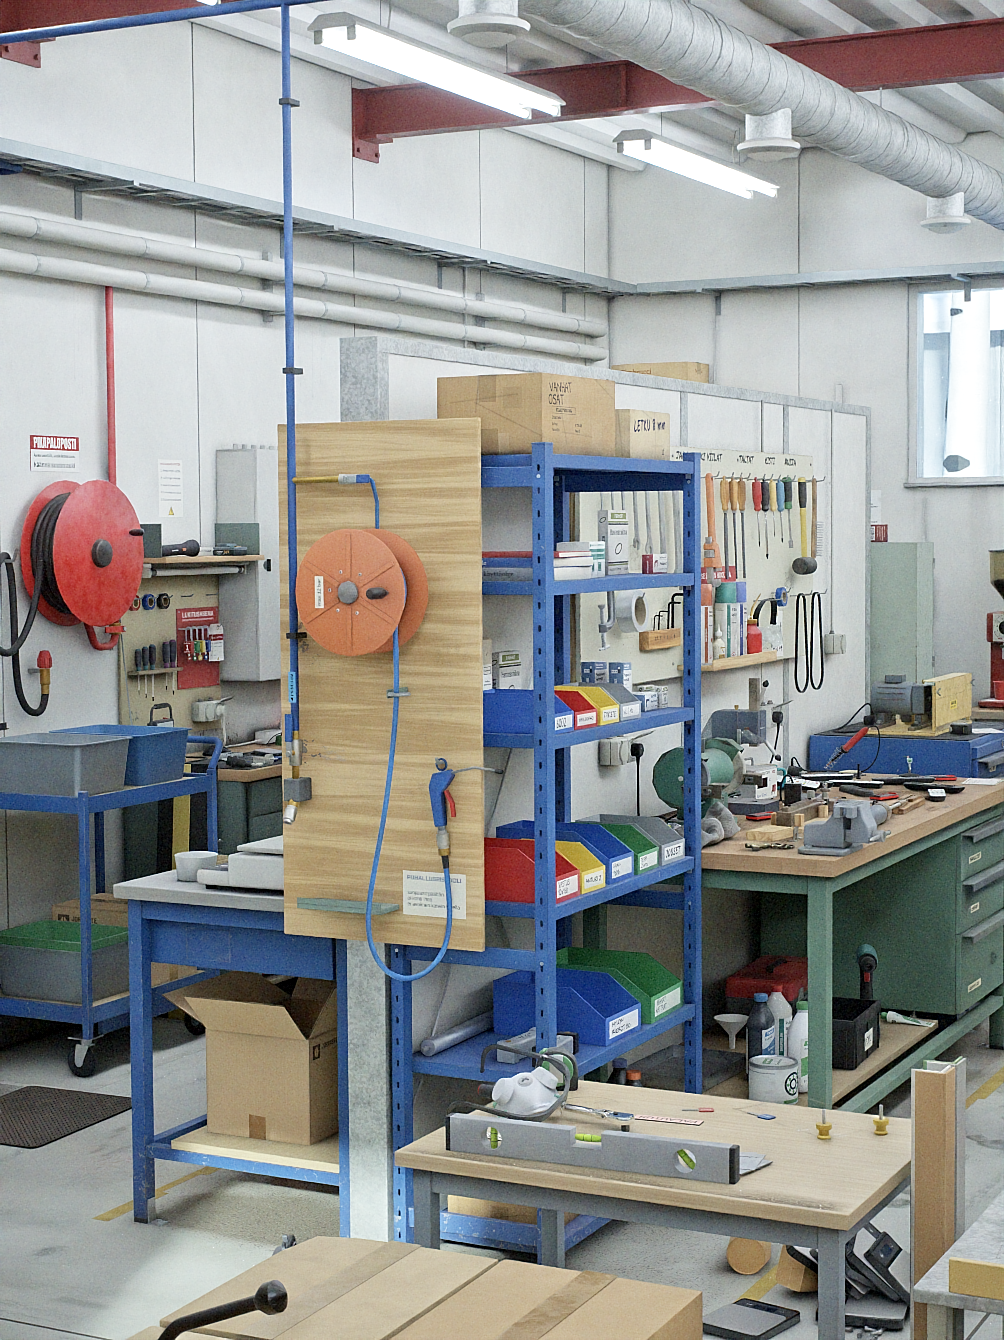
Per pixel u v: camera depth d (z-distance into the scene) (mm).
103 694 7821
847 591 7961
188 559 7882
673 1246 5281
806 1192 3055
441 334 9795
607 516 5399
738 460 6823
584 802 5991
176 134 8137
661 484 5606
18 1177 5884
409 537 4921
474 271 10242
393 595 4790
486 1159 3226
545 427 4880
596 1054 5113
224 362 8446
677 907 5656
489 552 4953
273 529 8436
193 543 7946
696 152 9644
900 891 6805
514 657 5353
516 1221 5004
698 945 5643
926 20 8147
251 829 7719
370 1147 5081
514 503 5577
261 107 8634
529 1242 4933
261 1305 2265
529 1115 3344
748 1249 5076
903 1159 3209
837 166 10983
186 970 7430
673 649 6401
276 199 8743
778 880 5635
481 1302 2879
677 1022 5534
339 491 4996
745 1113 3466
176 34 8123
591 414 5062
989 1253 3036
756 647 6762
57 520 7283
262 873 5261
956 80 8200
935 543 10872
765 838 5879
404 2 7926
